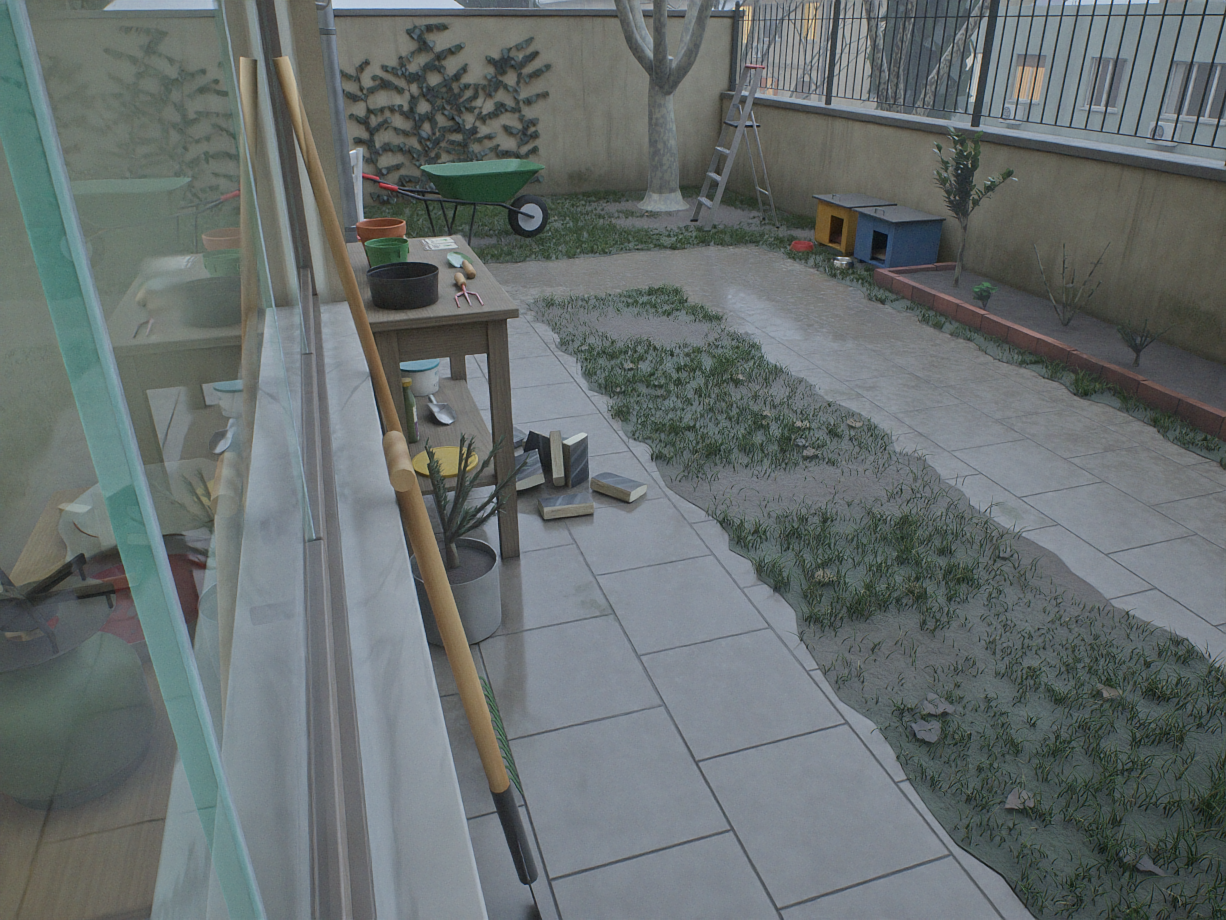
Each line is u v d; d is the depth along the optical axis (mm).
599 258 6380
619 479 3166
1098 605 2504
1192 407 3659
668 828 1831
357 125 7919
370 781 722
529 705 2167
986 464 3364
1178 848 1749
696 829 1829
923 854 1769
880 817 1854
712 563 2743
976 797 1899
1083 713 2129
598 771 1974
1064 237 4983
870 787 1929
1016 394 4010
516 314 2407
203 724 259
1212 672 2183
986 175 5502
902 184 6315
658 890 1698
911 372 4265
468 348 2445
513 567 2724
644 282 5775
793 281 5800
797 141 7604
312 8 1739
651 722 2114
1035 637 2401
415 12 7659
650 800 1899
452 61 7939
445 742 762
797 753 2021
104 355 208
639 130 8739
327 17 4152
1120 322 4701
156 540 231
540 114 8378
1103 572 2691
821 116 7191
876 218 5882
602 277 5892
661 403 3902
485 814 1864
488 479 2652
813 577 2668
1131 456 3426
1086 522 2966
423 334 2388
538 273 5990
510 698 2190
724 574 2688
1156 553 2788
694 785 1936
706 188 7471
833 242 6611
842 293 5539
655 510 3045
